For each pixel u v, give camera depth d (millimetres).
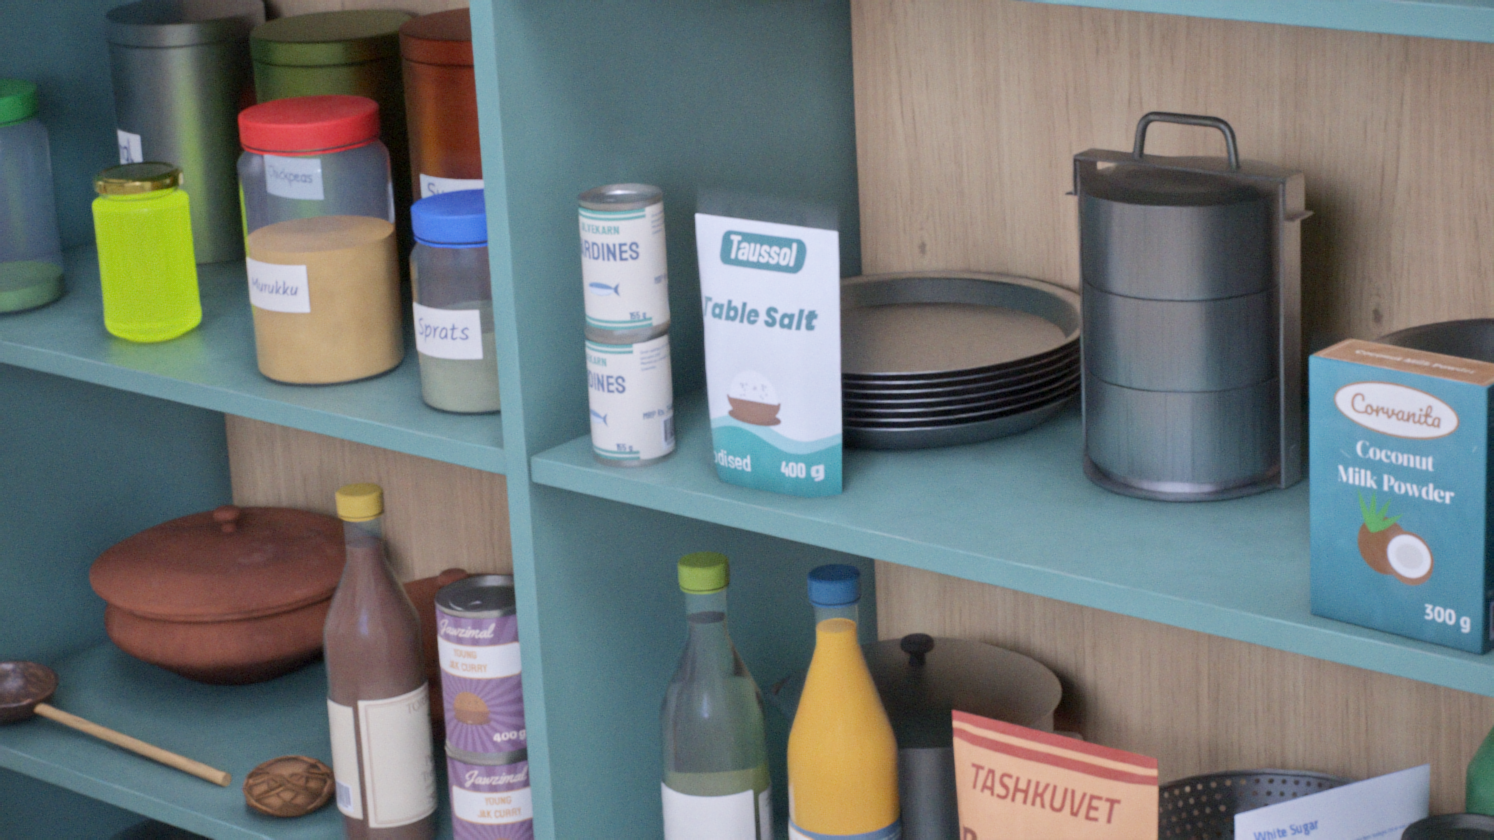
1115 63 2279
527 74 2164
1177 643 2376
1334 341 2224
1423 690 2251
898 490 2110
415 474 2859
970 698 2312
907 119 2410
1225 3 1777
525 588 2252
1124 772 2027
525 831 2374
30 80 2781
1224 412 2042
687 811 2238
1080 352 2216
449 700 2358
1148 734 2414
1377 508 1815
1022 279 2352
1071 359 2267
